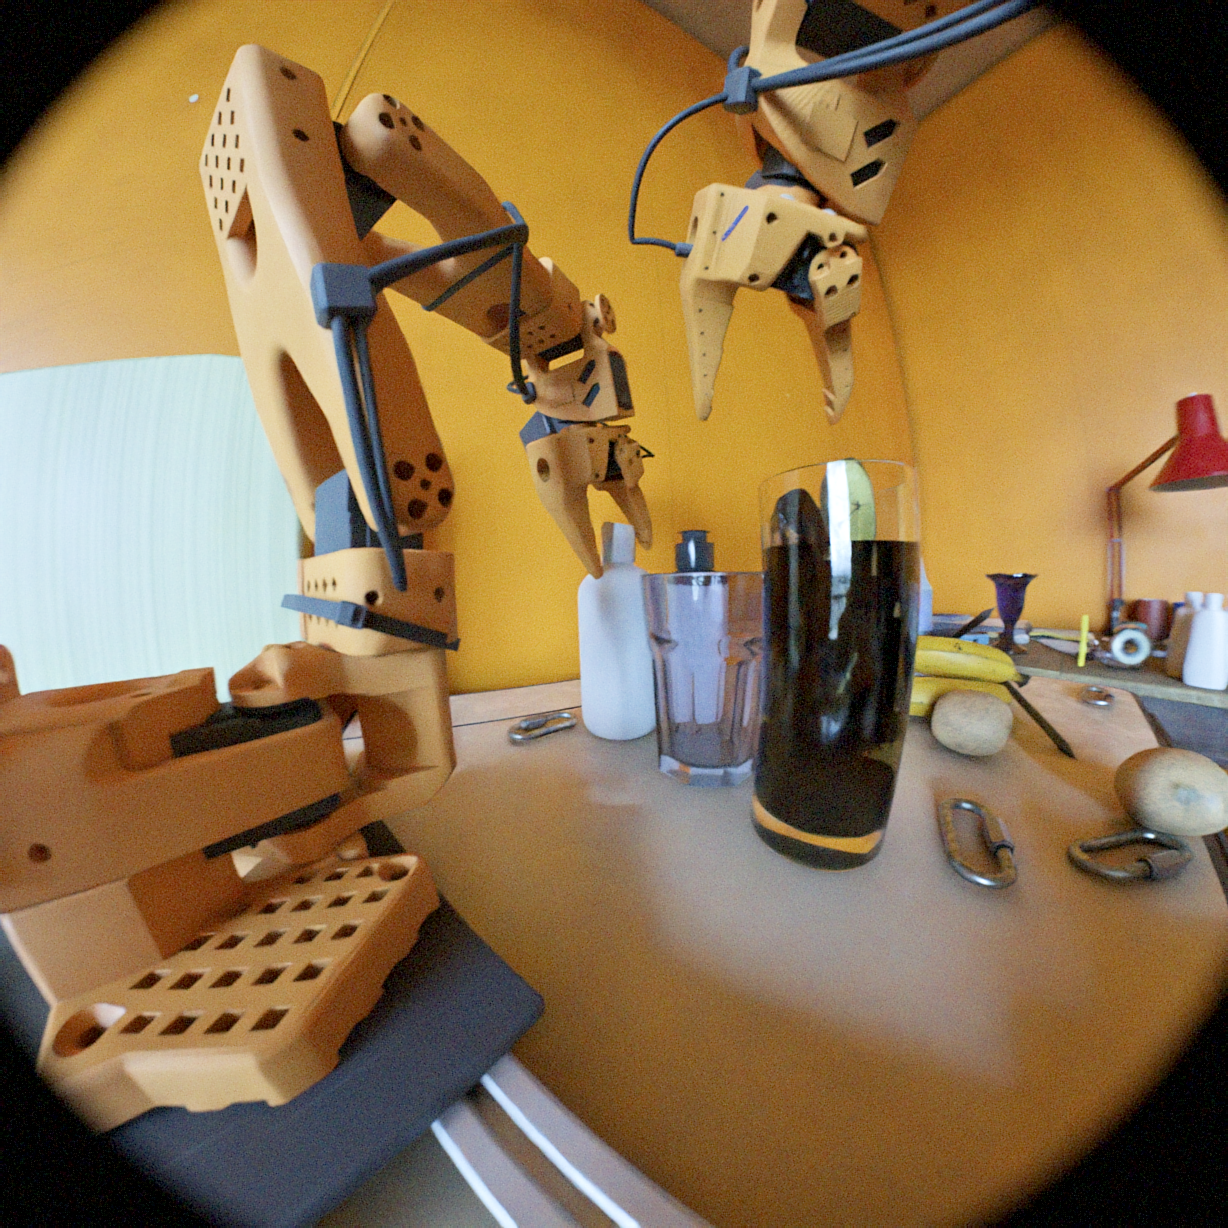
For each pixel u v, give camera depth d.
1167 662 0.248
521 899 0.107
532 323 0.151
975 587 0.868
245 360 0.075
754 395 0.592
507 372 0.391
